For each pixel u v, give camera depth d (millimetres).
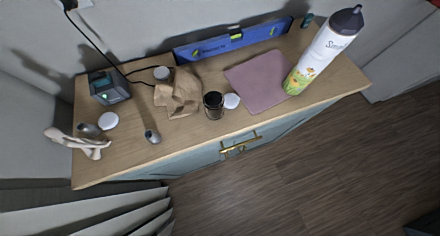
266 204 1065
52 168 430
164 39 469
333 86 438
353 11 229
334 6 591
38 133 425
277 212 1044
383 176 1134
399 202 1063
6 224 266
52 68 430
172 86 389
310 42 512
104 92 369
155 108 413
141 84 446
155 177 688
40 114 447
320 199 1075
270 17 533
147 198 790
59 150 467
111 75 387
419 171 1146
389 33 955
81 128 354
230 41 466
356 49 995
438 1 699
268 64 467
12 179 340
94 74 348
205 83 446
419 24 971
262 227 1010
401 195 1081
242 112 406
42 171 403
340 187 1105
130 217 593
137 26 409
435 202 1062
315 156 1198
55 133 257
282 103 416
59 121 499
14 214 274
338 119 1327
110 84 373
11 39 342
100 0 335
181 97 372
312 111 566
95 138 379
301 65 333
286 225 1013
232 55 491
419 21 950
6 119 365
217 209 1054
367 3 640
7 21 314
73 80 486
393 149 1216
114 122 385
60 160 460
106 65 480
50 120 471
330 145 1233
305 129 1291
